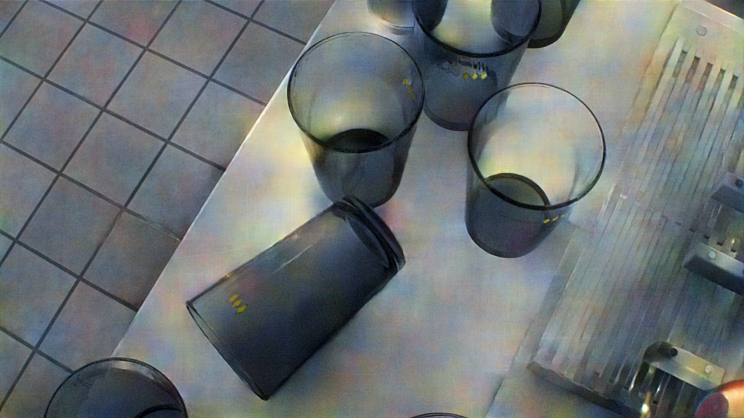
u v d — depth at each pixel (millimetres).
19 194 1653
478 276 664
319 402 631
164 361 641
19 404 1512
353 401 631
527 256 669
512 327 650
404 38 735
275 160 697
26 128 1702
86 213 1639
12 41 1773
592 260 653
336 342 646
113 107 1716
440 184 690
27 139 1693
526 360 629
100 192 1654
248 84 1732
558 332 634
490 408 620
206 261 668
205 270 665
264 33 1773
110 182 1661
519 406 618
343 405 630
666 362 573
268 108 713
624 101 715
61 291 1586
